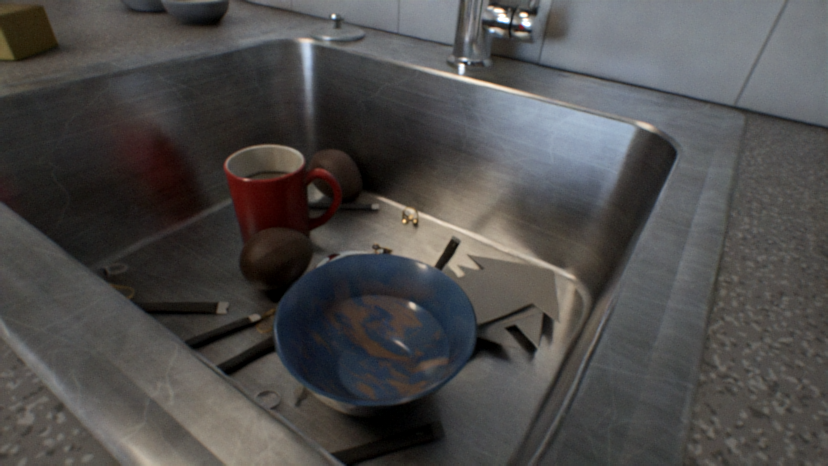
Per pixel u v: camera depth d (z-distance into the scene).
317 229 0.528
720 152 0.339
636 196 0.397
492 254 0.507
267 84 0.558
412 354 0.380
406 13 0.581
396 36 0.579
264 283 0.411
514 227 0.498
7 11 0.424
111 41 0.507
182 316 0.410
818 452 0.152
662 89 0.459
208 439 0.142
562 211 0.458
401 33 0.599
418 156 0.531
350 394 0.346
